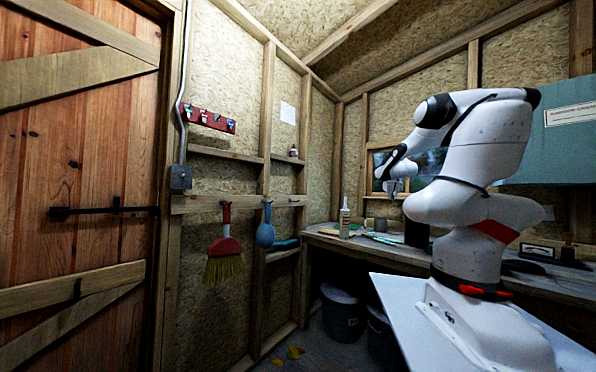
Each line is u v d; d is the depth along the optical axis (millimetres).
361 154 1333
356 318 972
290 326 1046
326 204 1404
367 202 1346
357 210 1398
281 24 888
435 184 384
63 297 439
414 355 287
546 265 615
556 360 278
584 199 692
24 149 404
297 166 1123
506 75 889
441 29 962
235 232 802
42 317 427
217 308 746
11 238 394
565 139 604
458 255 357
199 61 672
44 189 425
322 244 979
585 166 576
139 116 553
